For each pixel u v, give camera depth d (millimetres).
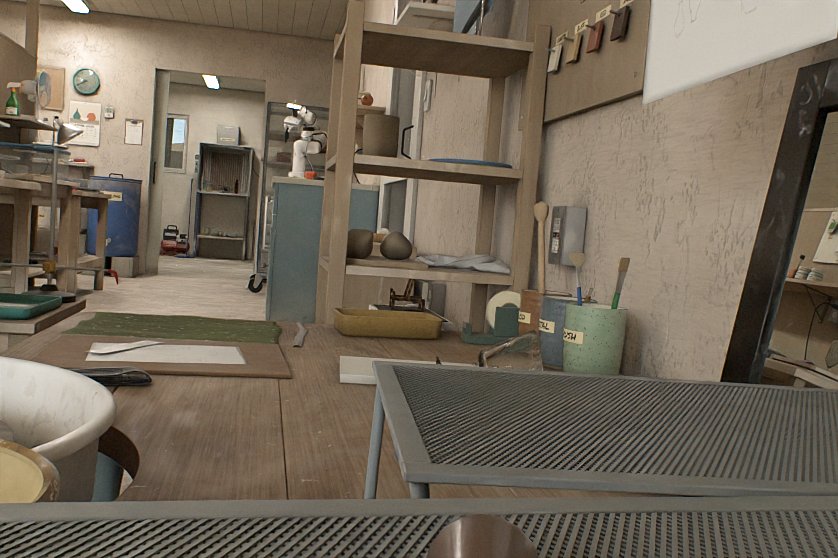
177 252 12174
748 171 1076
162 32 8016
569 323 1246
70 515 187
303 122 5272
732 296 1091
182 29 8047
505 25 2266
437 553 143
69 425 766
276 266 4387
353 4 1738
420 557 183
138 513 191
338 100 2078
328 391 1033
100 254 6419
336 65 2070
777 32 641
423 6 2656
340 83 2076
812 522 226
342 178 1762
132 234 7758
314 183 4390
